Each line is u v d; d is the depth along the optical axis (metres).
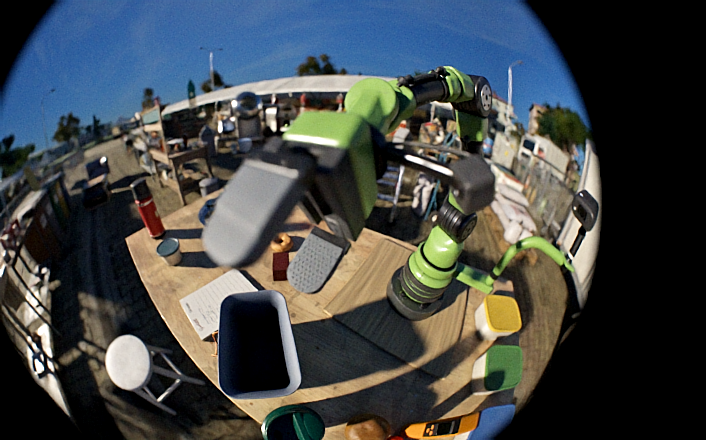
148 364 0.436
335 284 0.521
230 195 0.092
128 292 1.146
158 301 0.435
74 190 3.383
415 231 1.870
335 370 0.303
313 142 0.103
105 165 3.259
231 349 0.266
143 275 0.511
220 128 4.681
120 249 1.589
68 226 1.826
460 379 0.182
